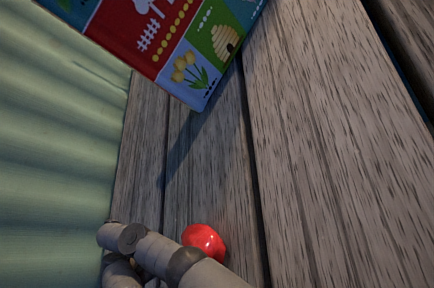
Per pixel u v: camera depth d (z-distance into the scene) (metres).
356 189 0.149
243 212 0.197
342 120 0.169
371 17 0.740
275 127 0.204
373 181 0.145
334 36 0.195
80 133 0.370
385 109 0.153
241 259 0.184
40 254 0.283
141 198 0.300
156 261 0.108
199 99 0.266
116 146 0.415
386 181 0.141
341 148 0.163
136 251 0.115
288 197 0.176
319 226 0.156
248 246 0.184
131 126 0.386
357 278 0.135
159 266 0.107
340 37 0.191
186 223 0.235
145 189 0.301
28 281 0.263
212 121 0.259
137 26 0.194
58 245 0.305
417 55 0.152
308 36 0.212
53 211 0.299
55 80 0.365
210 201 0.224
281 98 0.209
